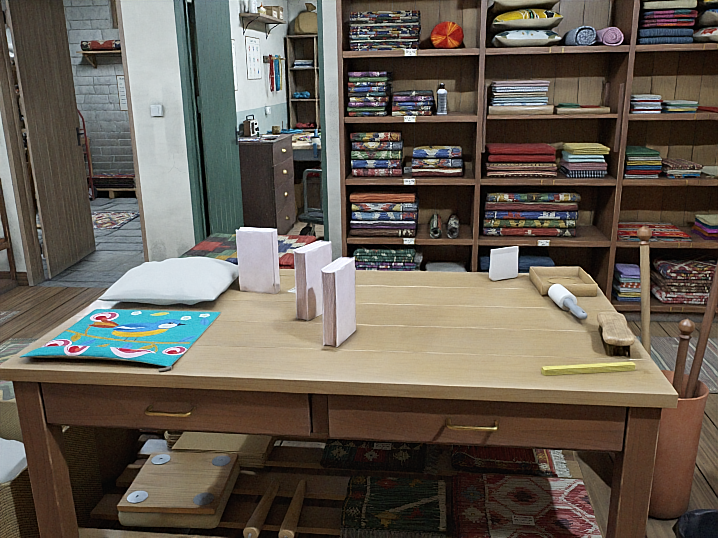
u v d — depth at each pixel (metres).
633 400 1.454
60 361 1.660
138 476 2.069
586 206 4.221
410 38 3.749
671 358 3.464
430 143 4.227
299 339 1.772
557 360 1.615
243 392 1.589
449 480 2.470
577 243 3.873
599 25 3.912
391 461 2.216
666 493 2.188
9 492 1.786
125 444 2.435
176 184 4.522
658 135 4.047
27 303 4.505
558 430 1.518
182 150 4.449
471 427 1.500
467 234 4.072
